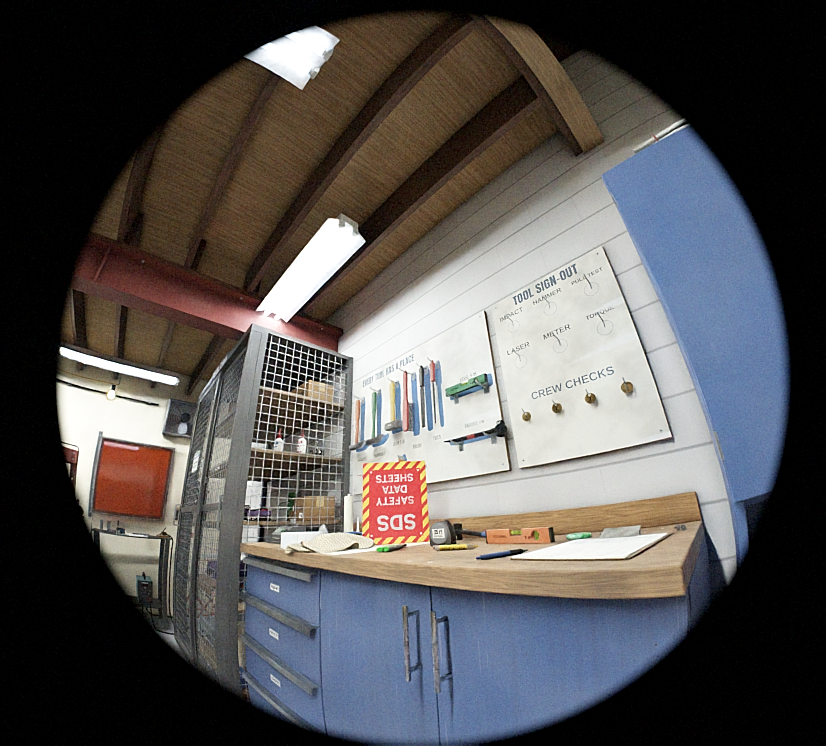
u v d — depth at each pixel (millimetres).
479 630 544
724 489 745
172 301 1750
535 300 1317
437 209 1889
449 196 1810
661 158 651
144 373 2837
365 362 2198
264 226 1896
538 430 1171
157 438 3255
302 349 2155
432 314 1807
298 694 881
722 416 487
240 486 1523
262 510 1814
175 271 1764
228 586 1326
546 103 1136
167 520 3067
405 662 585
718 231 541
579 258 1214
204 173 1520
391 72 1201
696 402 850
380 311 2223
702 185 573
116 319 2172
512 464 1233
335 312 2759
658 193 646
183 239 1898
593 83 1355
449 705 534
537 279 1359
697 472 806
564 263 1281
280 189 1679
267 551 1161
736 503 450
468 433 1396
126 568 2592
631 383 960
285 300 2117
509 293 1450
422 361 1737
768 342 449
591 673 396
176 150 1364
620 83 1236
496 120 1264
